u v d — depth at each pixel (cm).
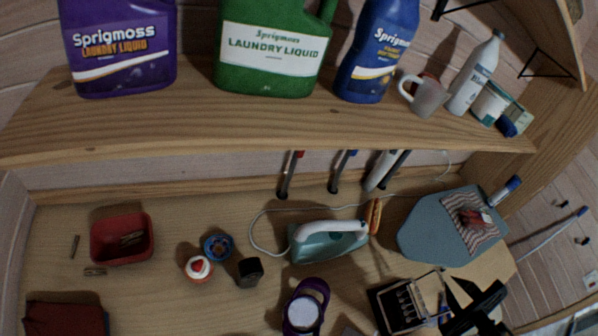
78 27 16.8
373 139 34.4
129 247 53.1
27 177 41.6
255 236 66.9
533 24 38.1
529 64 66.1
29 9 17.4
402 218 86.3
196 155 60.4
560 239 93.2
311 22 26.2
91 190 53.7
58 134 19.6
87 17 16.5
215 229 64.8
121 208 59.5
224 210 69.7
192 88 31.3
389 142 36.1
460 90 50.0
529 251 107.9
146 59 24.4
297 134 30.0
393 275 69.1
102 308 38.4
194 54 38.9
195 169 64.3
